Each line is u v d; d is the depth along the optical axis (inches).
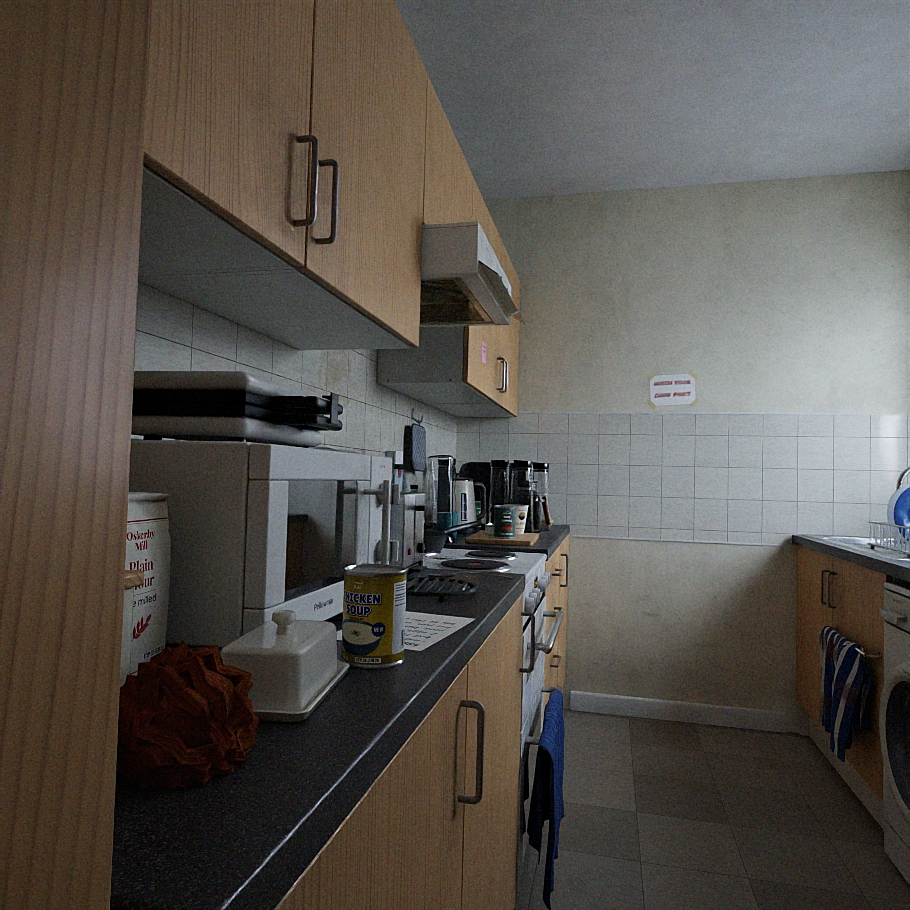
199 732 18.29
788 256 121.05
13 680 10.07
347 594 29.82
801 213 120.84
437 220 68.90
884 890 72.02
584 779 96.86
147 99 25.98
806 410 119.31
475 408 116.42
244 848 15.04
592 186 127.07
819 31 82.17
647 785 95.49
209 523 30.42
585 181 125.03
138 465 31.40
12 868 10.12
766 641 119.27
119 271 12.07
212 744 18.16
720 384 122.83
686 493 123.41
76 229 11.09
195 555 30.52
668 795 92.60
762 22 80.85
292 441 37.78
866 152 111.42
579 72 91.73
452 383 86.27
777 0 77.12
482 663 40.67
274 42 35.51
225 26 31.05
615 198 128.60
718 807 89.55
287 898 15.99
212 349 51.62
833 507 117.67
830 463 118.06
